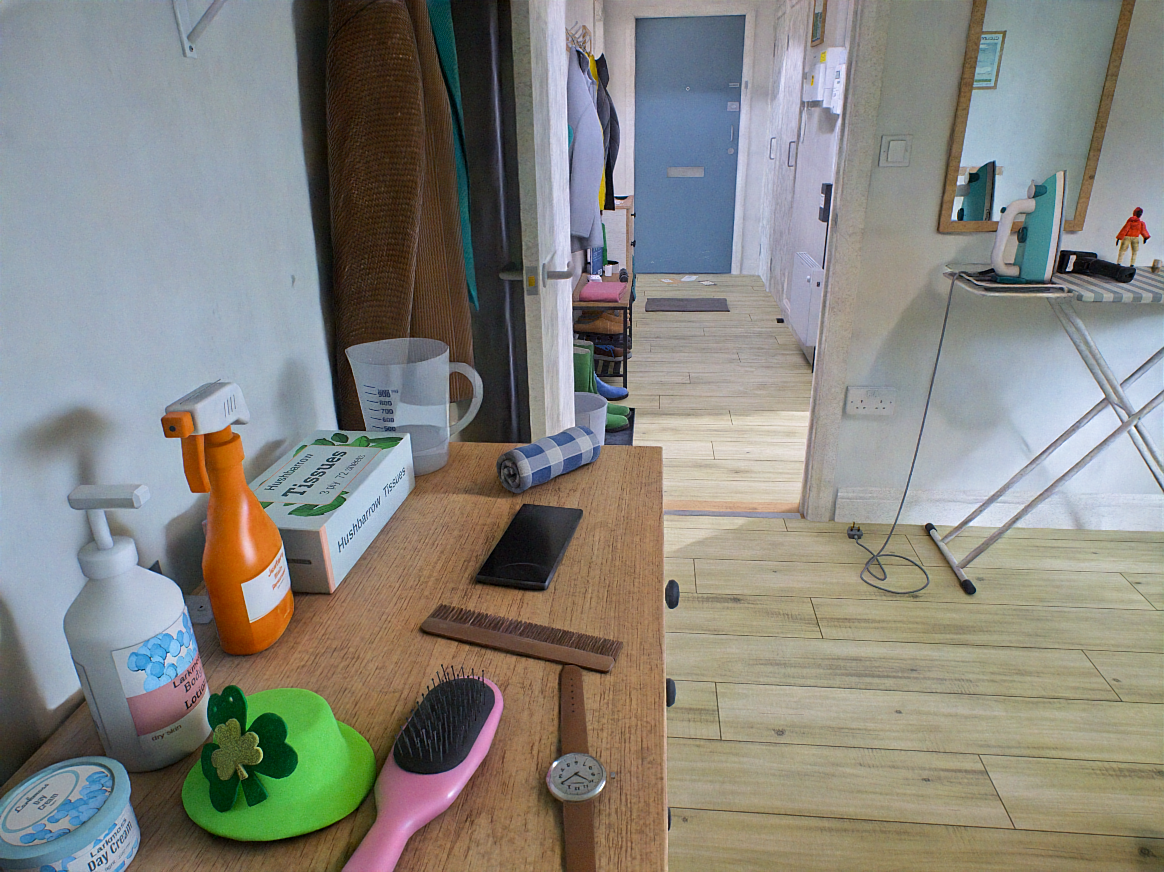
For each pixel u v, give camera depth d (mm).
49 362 576
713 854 1460
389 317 1044
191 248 749
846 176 2208
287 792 475
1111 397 2188
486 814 487
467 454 1009
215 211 789
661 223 6614
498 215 2195
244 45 838
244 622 620
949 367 2403
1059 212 1947
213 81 781
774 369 4207
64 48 585
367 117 968
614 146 4283
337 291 1035
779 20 5765
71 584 602
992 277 2067
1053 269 1984
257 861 459
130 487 476
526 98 1433
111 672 488
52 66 573
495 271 2169
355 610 692
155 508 702
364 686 599
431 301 1098
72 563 603
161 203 703
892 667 1940
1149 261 2228
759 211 6500
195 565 766
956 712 1792
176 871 454
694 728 1760
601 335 3903
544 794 501
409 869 452
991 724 1755
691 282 6420
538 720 562
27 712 562
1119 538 2498
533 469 888
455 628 659
